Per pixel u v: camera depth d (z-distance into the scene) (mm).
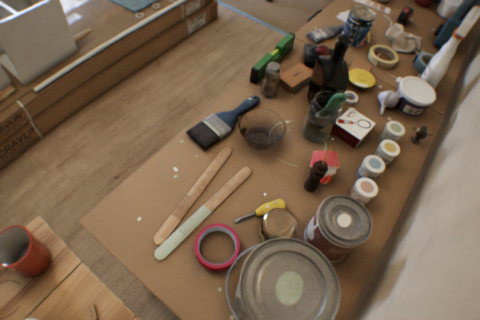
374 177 736
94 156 1659
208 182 733
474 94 767
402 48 1082
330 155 720
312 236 619
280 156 792
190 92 1963
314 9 2584
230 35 2314
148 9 2020
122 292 1292
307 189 734
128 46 1882
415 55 1070
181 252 643
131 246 645
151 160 764
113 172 1610
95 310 575
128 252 637
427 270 439
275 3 2599
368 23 984
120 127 1777
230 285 612
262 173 760
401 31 1095
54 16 1498
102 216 677
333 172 724
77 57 1717
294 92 925
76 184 1560
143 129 1777
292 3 2616
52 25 1518
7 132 1504
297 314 451
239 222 686
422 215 632
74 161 1635
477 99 712
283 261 494
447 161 682
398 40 1079
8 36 1361
